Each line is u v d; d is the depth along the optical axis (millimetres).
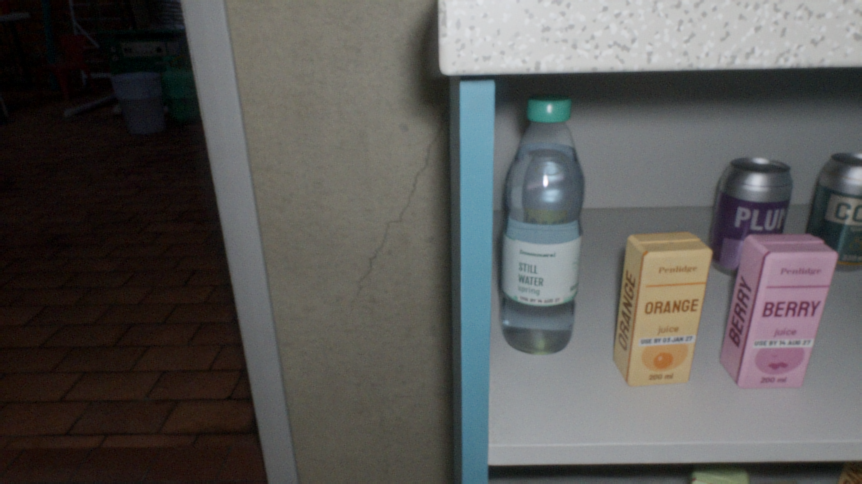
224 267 2125
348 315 917
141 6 5601
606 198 822
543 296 478
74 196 2876
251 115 793
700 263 424
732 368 468
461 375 377
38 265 2172
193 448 1301
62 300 1927
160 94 4045
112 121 4439
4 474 1243
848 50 257
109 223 2541
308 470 1045
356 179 828
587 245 712
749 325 441
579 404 449
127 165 3350
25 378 1546
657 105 771
